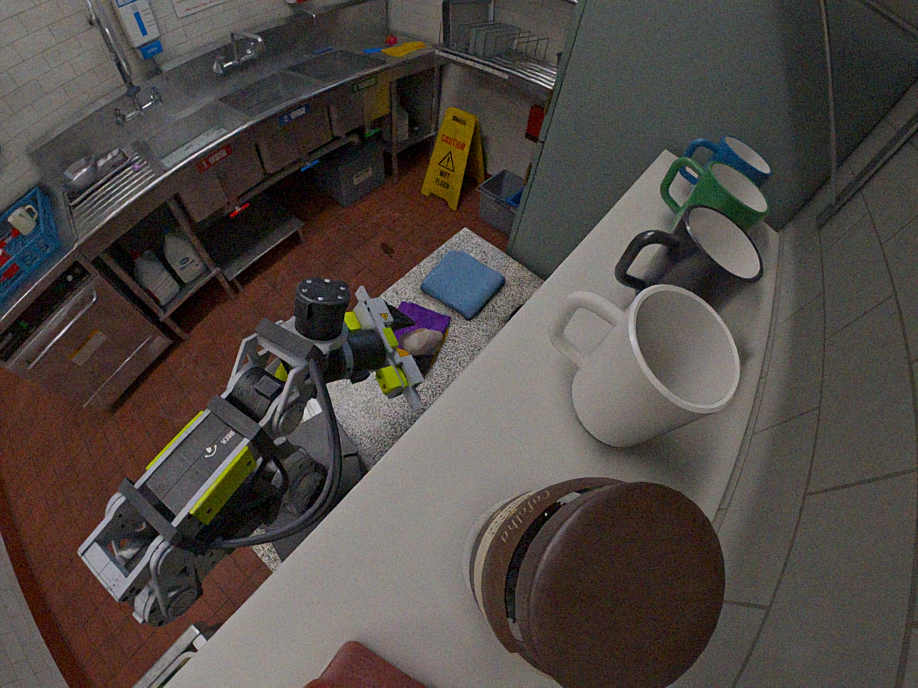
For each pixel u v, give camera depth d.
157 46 0.868
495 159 2.178
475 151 2.079
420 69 1.664
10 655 0.539
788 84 0.285
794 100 0.293
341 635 0.170
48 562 0.941
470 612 0.187
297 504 0.455
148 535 0.237
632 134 0.507
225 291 1.796
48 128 0.750
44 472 1.134
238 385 0.324
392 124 1.894
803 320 0.263
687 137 0.446
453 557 0.202
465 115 1.796
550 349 0.276
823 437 0.165
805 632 0.093
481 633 0.181
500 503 0.221
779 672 0.089
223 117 1.263
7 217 0.763
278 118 1.251
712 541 0.091
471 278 0.850
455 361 0.770
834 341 0.201
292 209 2.127
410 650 0.171
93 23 0.648
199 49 1.084
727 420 0.265
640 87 0.437
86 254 0.865
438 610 0.185
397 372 0.473
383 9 1.650
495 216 2.120
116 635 0.896
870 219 0.205
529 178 0.727
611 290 0.312
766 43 0.268
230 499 0.346
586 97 0.509
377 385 0.726
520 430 0.245
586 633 0.078
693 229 0.268
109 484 1.215
